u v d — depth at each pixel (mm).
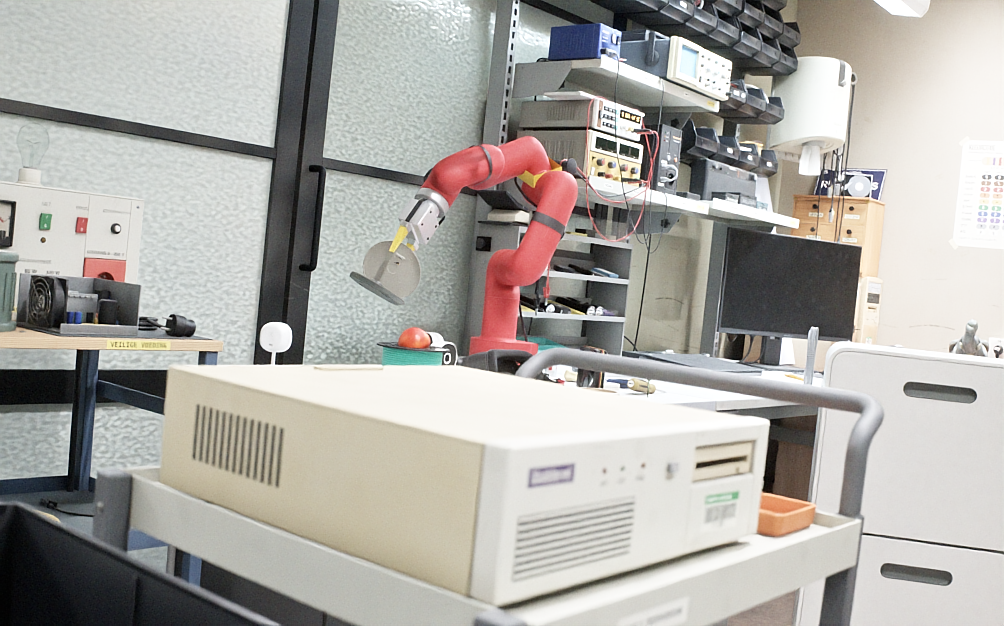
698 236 4158
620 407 935
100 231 1919
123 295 1768
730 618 3205
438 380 1001
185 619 628
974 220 4136
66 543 719
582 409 892
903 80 4333
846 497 1027
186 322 1800
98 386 2081
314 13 2559
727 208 3462
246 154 2451
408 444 710
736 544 930
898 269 4325
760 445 926
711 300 4109
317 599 737
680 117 3443
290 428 787
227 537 803
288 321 2583
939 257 4220
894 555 2451
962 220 4166
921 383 2446
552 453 690
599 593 742
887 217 4361
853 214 4244
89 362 2067
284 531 819
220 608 606
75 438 2059
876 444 2461
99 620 690
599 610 670
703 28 3463
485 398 899
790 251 3792
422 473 702
